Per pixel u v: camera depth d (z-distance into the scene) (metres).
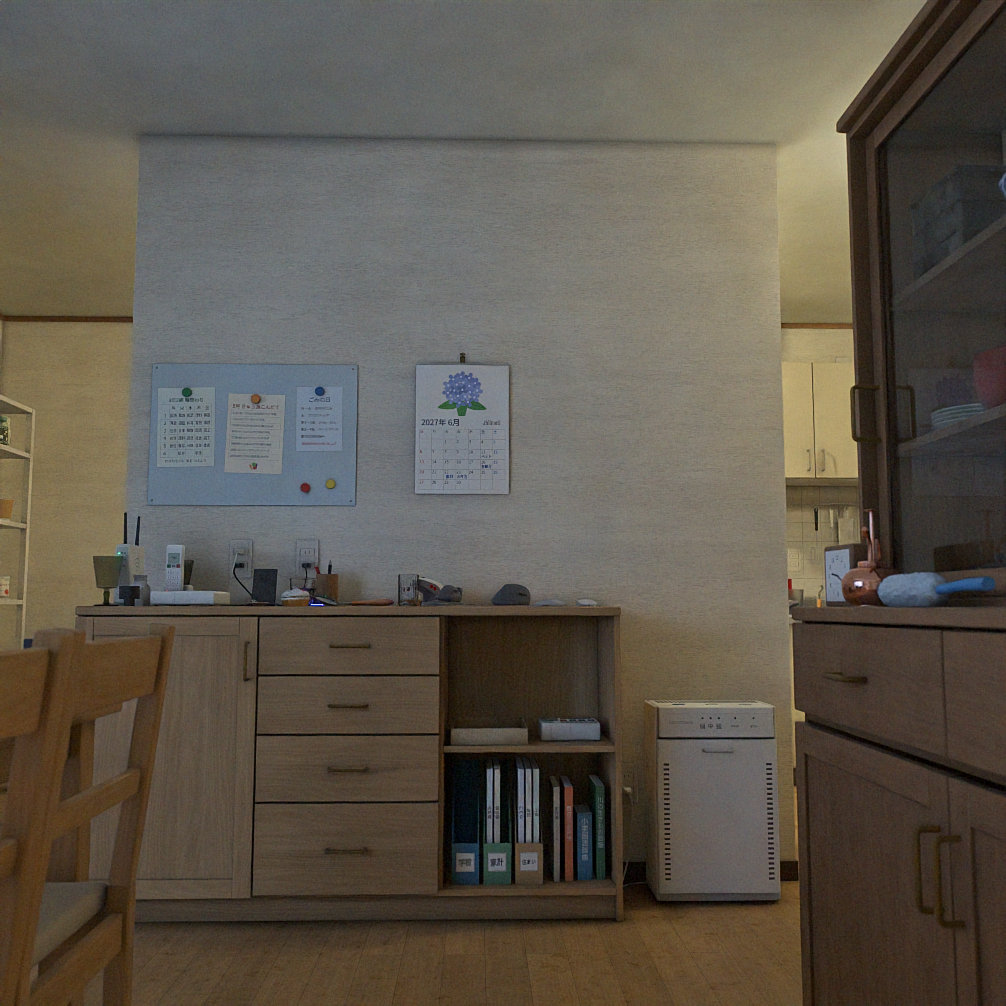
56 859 1.685
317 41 2.940
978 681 1.248
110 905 1.608
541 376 3.480
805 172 3.823
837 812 1.749
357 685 2.917
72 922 1.478
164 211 3.501
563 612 2.956
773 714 3.132
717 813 3.080
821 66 3.073
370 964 2.544
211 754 2.891
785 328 5.857
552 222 3.538
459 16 2.815
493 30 2.883
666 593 3.415
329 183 3.529
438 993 2.354
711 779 3.090
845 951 1.709
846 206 4.147
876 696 1.565
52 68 3.089
